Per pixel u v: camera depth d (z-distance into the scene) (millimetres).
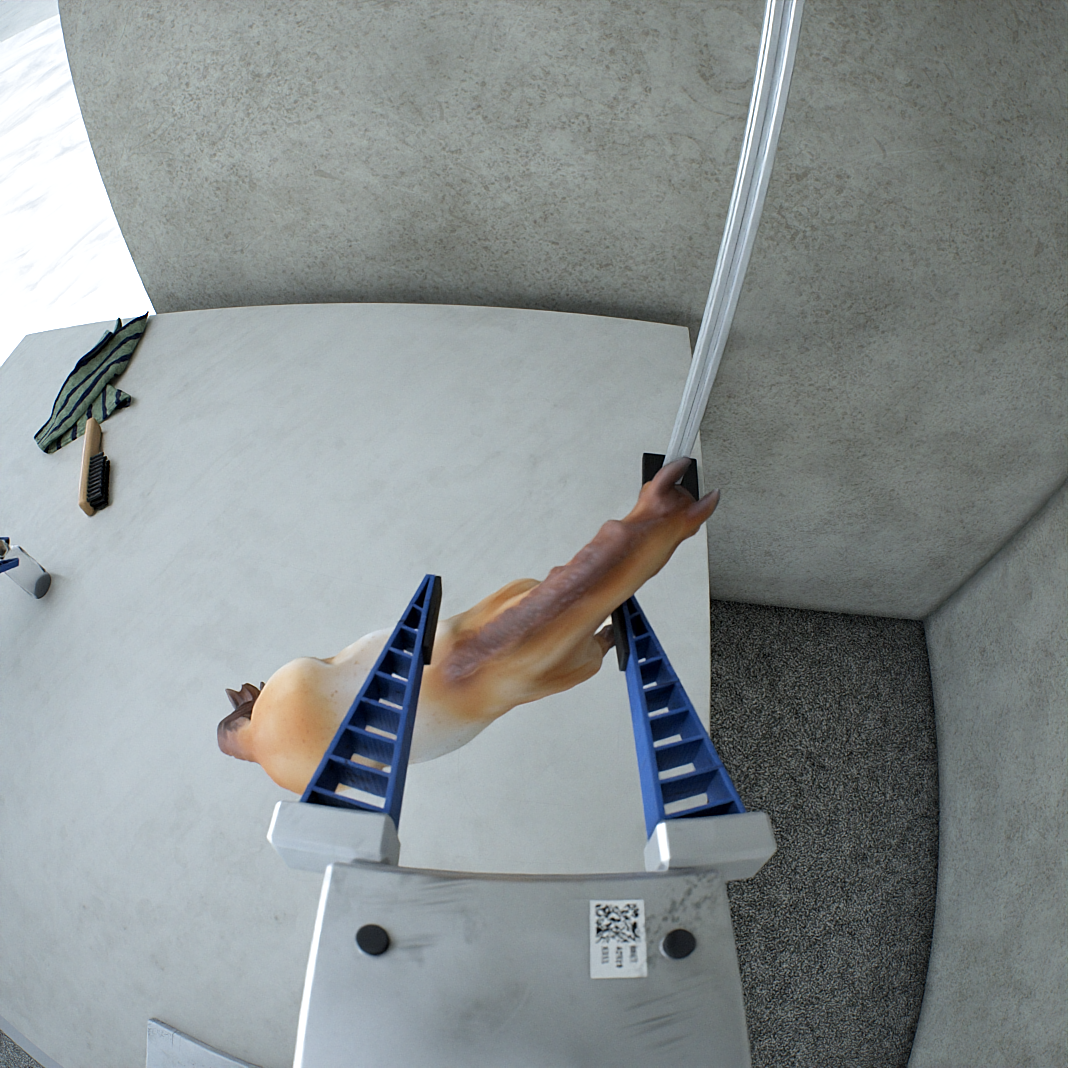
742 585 1413
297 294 852
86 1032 253
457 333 750
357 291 840
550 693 186
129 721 453
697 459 630
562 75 521
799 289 714
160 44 447
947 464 921
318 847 103
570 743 462
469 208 700
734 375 874
